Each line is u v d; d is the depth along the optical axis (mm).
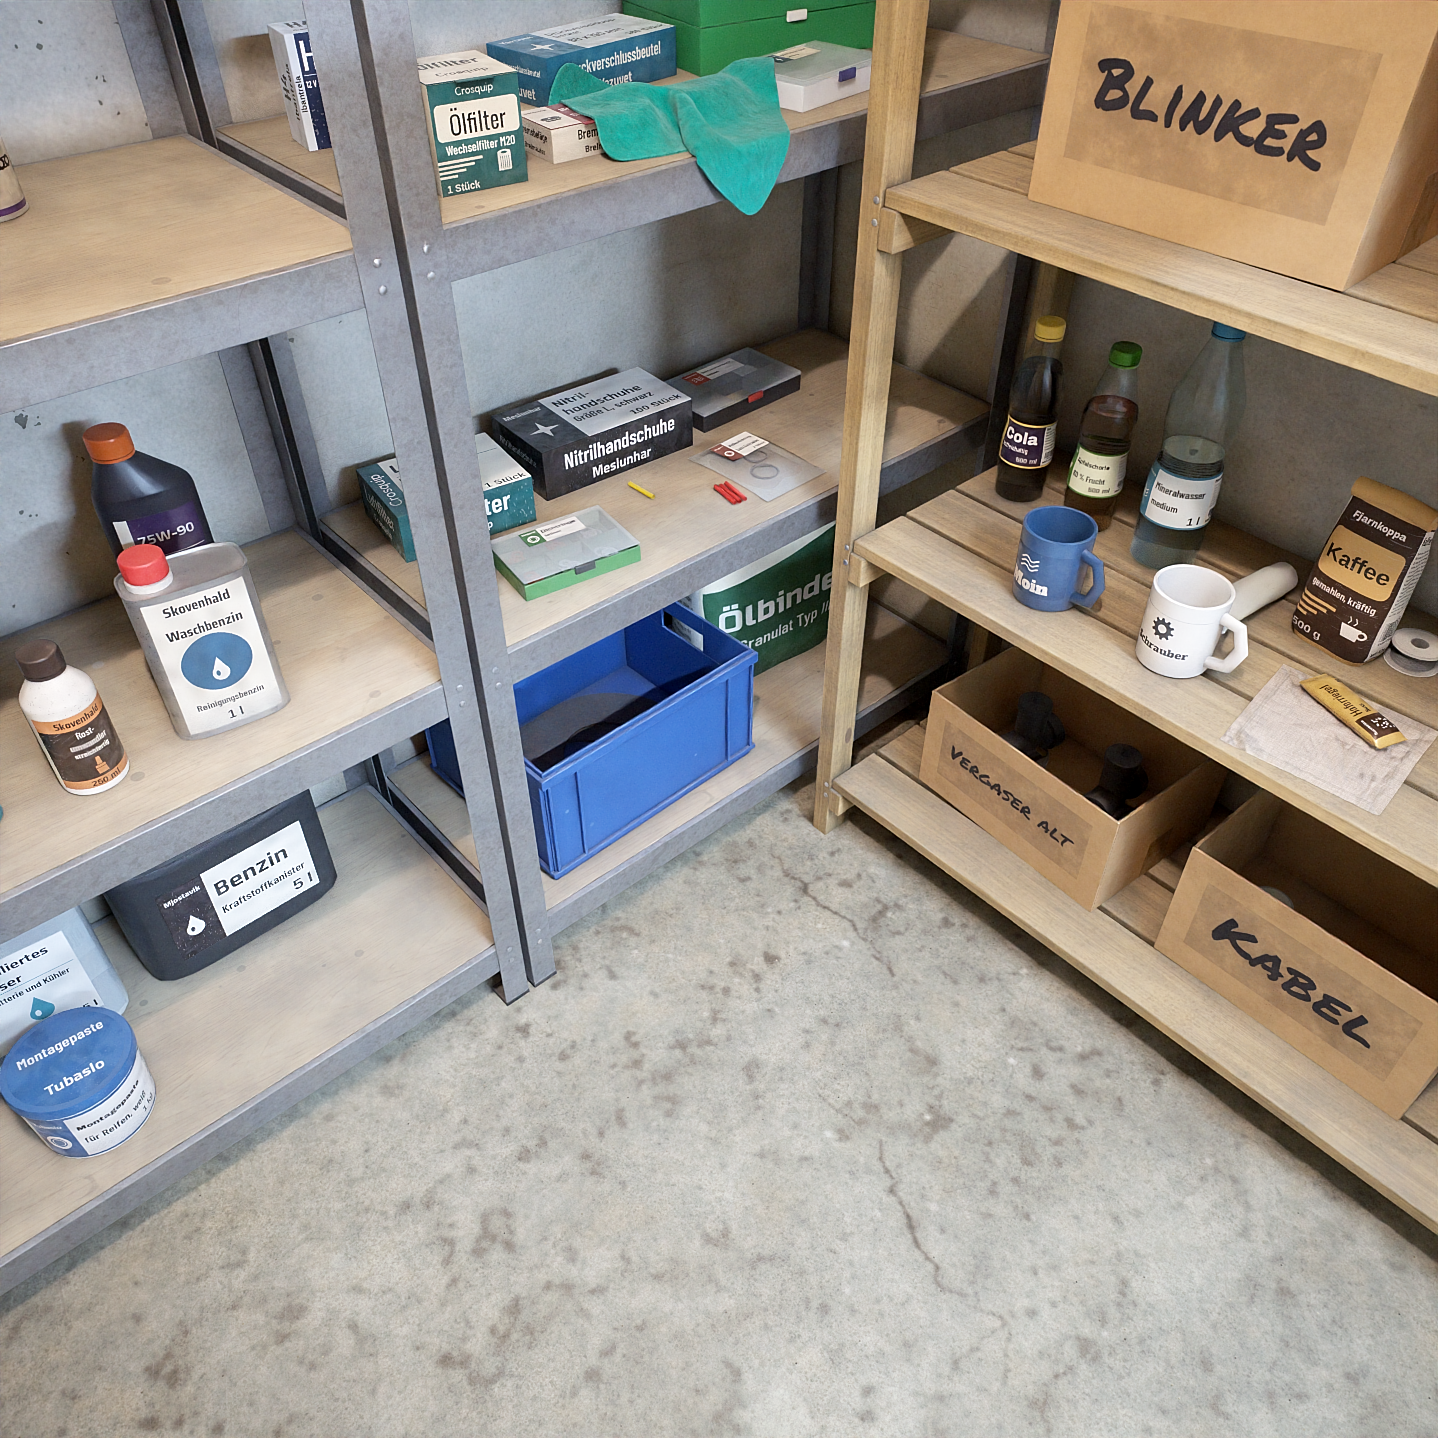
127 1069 1285
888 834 1842
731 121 1183
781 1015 1595
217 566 1099
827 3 1361
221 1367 1268
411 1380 1258
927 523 1512
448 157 1014
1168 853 1647
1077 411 1610
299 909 1564
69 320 837
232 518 1403
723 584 1774
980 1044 1563
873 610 2074
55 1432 1223
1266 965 1399
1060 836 1559
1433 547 1337
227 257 926
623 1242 1367
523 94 1239
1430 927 1495
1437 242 1092
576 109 1117
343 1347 1283
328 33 843
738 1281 1335
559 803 1532
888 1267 1347
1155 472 1375
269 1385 1255
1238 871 1615
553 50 1217
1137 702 1255
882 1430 1224
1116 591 1402
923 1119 1483
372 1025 1443
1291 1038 1420
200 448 1335
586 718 1837
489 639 1240
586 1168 1433
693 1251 1359
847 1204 1401
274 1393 1249
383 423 1474
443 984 1489
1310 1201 1408
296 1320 1303
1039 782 1548
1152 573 1430
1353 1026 1340
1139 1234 1377
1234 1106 1499
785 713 1870
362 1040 1437
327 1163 1438
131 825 1082
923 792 1741
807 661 1968
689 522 1465
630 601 1363
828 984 1633
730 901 1741
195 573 1090
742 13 1310
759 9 1319
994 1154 1449
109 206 1008
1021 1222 1386
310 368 1374
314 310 939
